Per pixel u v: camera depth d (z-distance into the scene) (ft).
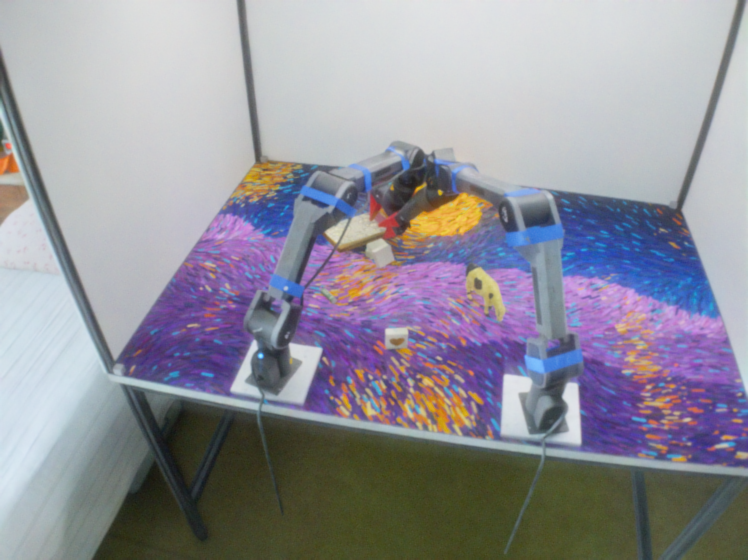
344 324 4.260
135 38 3.625
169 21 4.000
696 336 4.145
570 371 3.286
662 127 5.074
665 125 5.055
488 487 6.142
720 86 4.638
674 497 5.943
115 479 4.880
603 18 4.577
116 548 5.494
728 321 4.175
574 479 6.187
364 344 4.106
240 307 4.394
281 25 5.180
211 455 5.635
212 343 4.101
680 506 5.851
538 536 5.677
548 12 4.650
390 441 6.618
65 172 3.171
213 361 3.969
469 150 5.654
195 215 4.945
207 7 4.527
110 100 3.487
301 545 5.623
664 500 5.922
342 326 4.244
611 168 5.456
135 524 5.721
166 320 4.277
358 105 5.573
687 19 4.405
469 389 3.793
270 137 5.989
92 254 3.553
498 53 4.976
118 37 3.437
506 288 4.572
